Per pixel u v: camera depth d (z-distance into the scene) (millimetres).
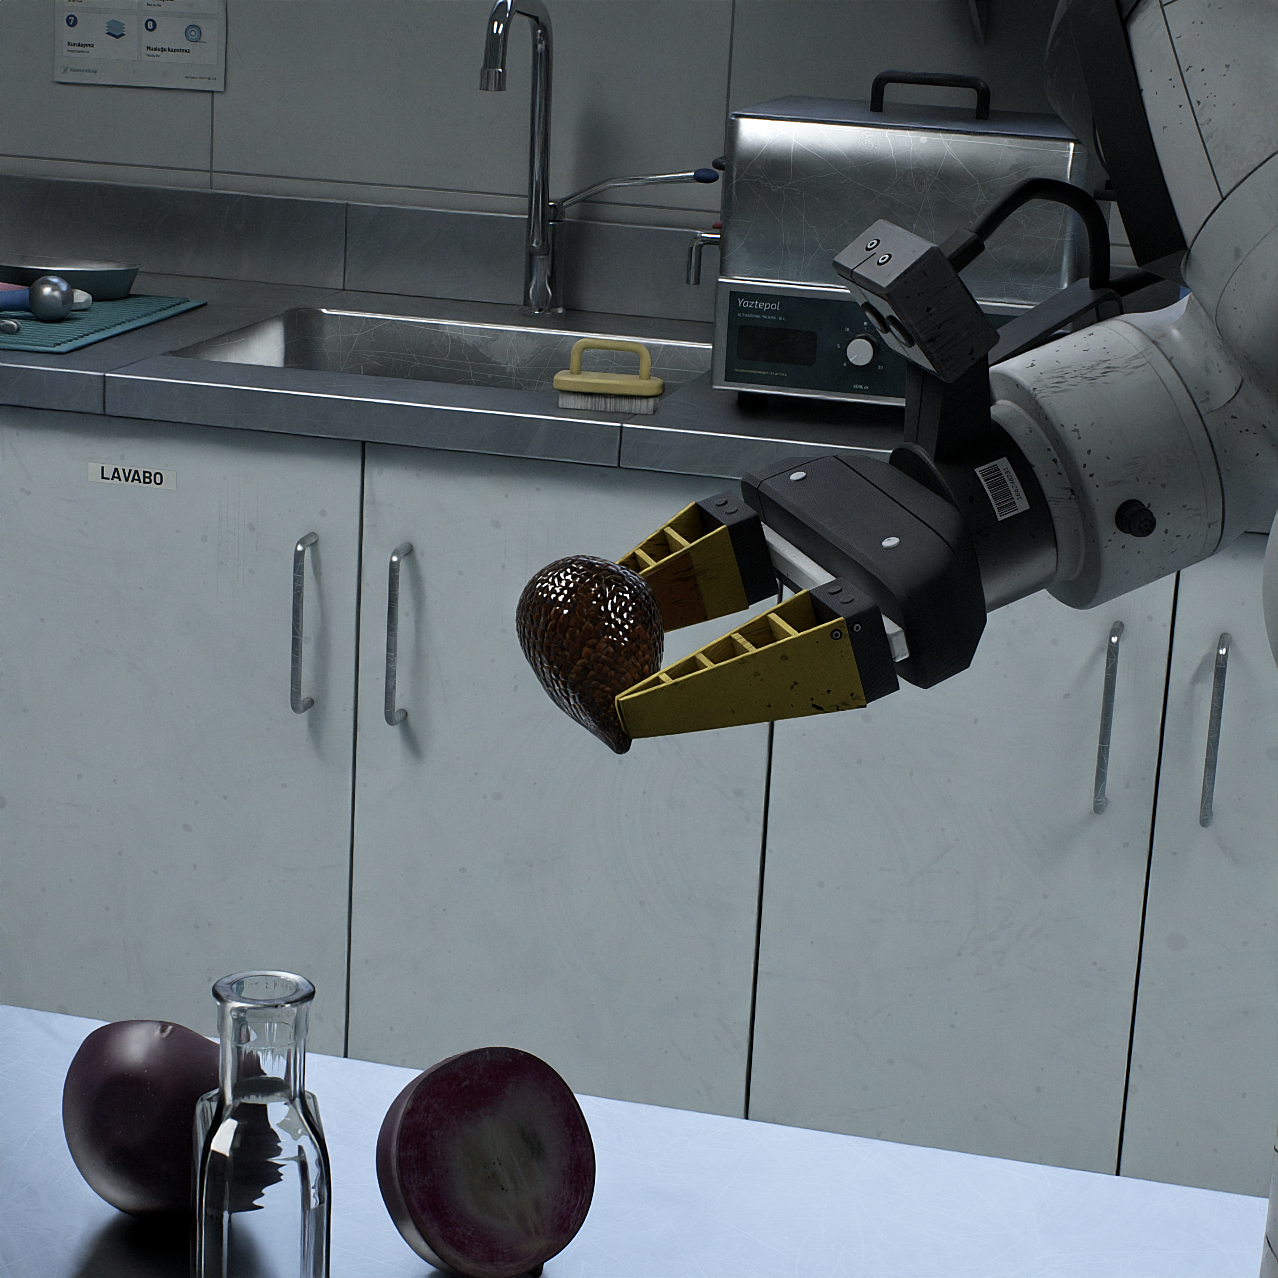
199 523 2823
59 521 2860
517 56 3296
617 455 2679
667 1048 2825
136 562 2849
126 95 3423
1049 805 2675
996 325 2687
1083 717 2648
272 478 2793
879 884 2733
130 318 3067
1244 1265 1089
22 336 2923
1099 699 2641
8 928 2978
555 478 2722
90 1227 1071
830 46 3206
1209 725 2582
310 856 2874
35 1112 1165
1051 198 978
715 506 1022
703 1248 1081
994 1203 1130
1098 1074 2722
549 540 2737
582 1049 2848
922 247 941
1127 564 980
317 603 2811
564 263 3322
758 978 2785
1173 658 2615
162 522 2832
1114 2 946
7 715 2923
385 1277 1045
